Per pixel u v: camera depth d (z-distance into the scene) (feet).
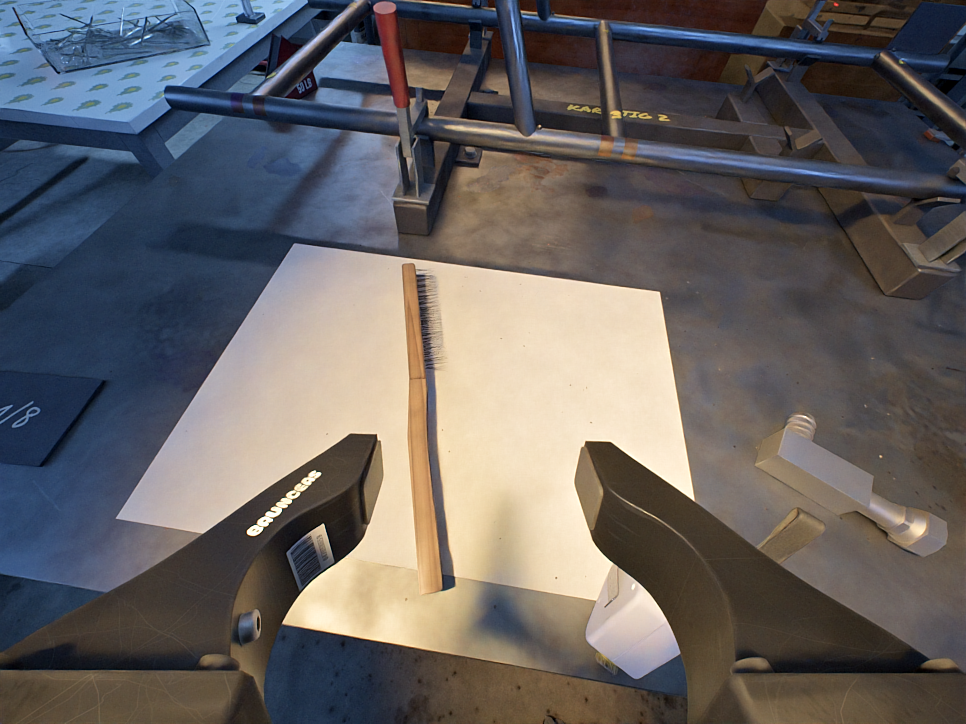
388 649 3.026
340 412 1.023
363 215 1.504
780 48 1.998
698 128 1.774
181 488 0.896
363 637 0.756
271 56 1.850
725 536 0.268
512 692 2.913
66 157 6.631
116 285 1.244
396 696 2.871
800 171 1.280
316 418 1.010
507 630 0.773
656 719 2.863
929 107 1.670
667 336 1.225
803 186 1.768
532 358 1.150
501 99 1.849
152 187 1.546
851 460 1.013
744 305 1.318
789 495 0.953
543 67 2.427
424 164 1.482
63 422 0.966
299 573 0.280
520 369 1.126
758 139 1.735
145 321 1.167
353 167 1.692
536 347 1.174
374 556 0.835
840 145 1.737
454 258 1.388
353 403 1.040
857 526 0.918
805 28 2.079
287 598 0.273
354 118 1.348
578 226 1.525
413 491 0.839
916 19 1.858
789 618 0.214
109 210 5.885
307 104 1.353
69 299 1.202
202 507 0.875
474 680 2.943
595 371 1.134
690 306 1.304
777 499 0.946
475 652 0.751
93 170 6.452
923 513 0.860
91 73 2.737
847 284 1.402
